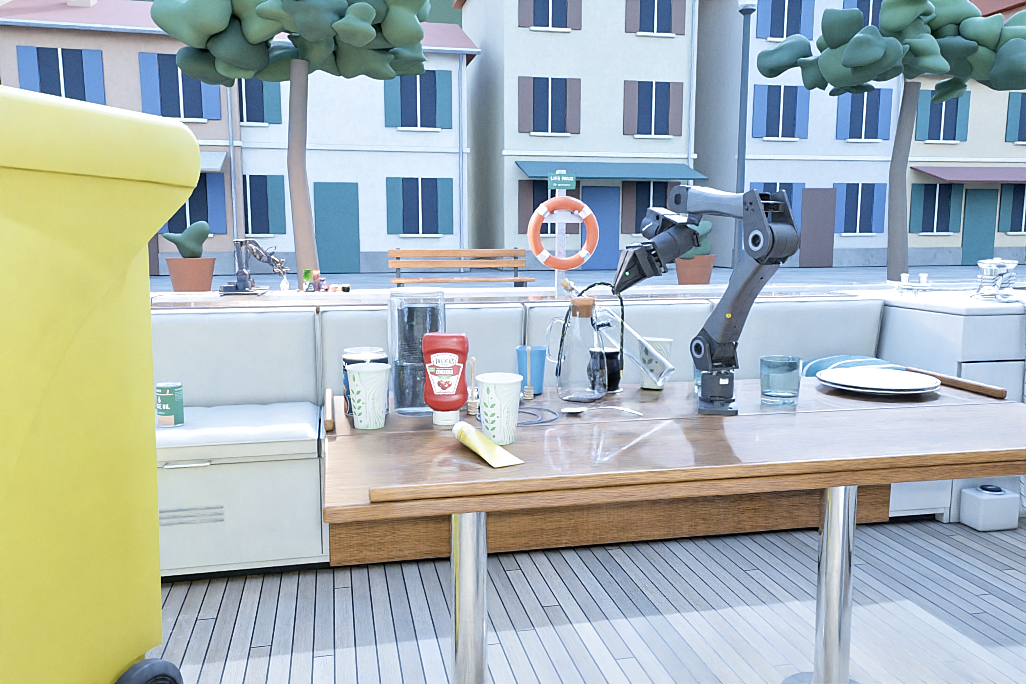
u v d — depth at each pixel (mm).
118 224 1605
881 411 1651
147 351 1708
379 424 1505
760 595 2496
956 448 1394
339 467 1270
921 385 1808
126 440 1670
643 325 3208
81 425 1573
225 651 2170
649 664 2099
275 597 2483
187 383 2899
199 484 2525
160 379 2876
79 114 1500
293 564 2622
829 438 1449
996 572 2680
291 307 3101
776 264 1564
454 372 1519
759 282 1592
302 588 2544
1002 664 2118
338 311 2967
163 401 2596
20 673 1488
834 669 1906
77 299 1530
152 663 1726
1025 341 3073
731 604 2435
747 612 2385
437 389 1522
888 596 2497
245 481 2553
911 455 1284
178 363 2875
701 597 2480
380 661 2114
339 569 2684
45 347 1476
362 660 2119
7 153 1380
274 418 2724
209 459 2510
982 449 1316
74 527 1571
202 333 2870
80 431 1571
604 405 1702
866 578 2623
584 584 2568
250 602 2451
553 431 1485
